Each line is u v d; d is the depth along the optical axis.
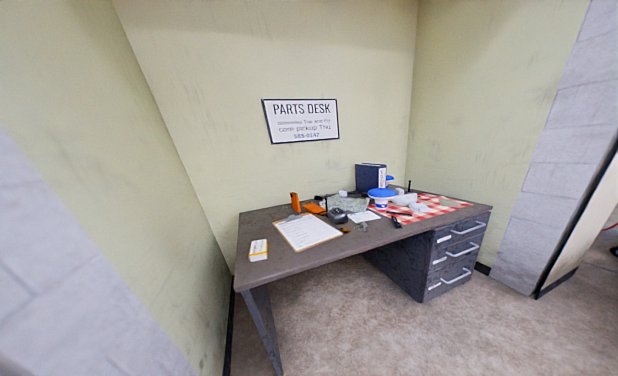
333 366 0.746
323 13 0.928
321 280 1.227
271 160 1.085
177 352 0.478
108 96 0.501
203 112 0.887
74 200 0.325
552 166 0.776
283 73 0.954
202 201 1.024
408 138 1.400
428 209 0.850
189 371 0.504
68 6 0.449
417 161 1.381
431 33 1.062
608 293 0.949
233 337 0.901
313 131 1.105
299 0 0.875
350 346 0.813
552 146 0.761
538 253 0.891
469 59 0.934
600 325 0.805
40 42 0.348
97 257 0.337
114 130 0.485
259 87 0.937
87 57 0.463
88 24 0.505
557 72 0.701
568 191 0.754
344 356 0.777
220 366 0.695
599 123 0.649
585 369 0.667
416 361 0.737
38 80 0.323
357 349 0.799
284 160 1.114
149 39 0.741
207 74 0.844
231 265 1.227
